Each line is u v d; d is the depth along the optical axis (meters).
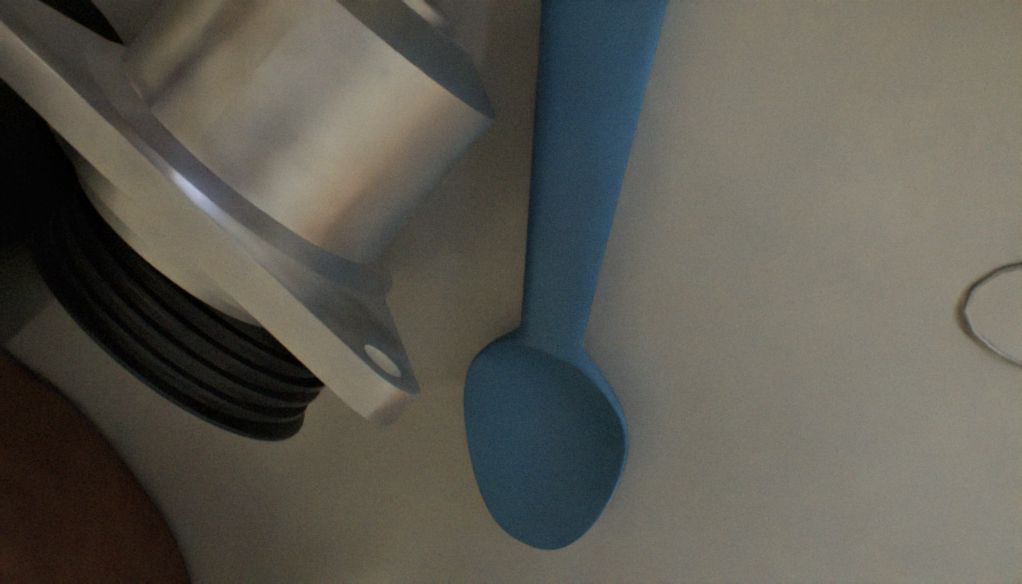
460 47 0.203
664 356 0.244
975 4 0.183
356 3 0.185
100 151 0.180
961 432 0.222
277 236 0.189
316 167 0.189
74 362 0.338
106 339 0.218
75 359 0.337
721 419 0.245
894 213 0.206
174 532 0.359
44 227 0.237
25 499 0.312
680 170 0.221
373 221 0.200
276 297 0.176
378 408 0.176
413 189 0.201
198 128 0.188
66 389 0.346
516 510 0.275
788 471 0.244
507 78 0.228
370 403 0.176
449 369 0.273
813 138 0.206
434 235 0.255
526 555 0.293
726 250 0.225
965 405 0.219
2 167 0.237
